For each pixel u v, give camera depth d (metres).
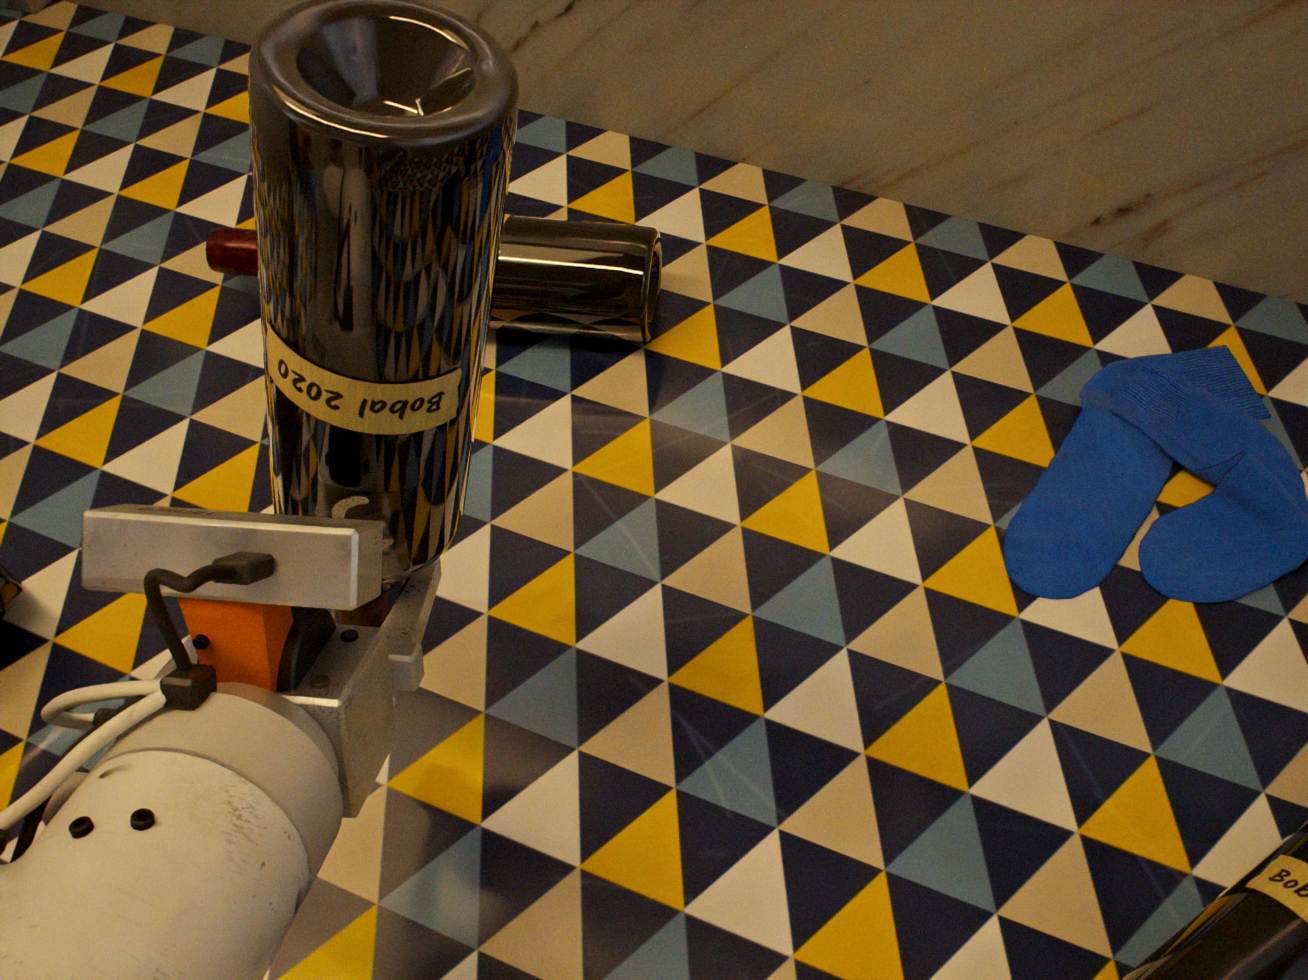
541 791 0.596
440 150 0.309
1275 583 0.657
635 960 0.545
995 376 0.755
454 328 0.366
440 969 0.545
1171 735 0.604
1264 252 0.770
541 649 0.645
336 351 0.359
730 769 0.601
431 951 0.550
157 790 0.324
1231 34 0.673
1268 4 0.652
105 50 1.009
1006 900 0.557
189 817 0.319
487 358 0.777
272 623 0.374
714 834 0.580
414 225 0.324
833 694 0.624
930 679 0.628
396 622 0.457
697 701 0.624
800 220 0.850
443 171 0.314
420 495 0.422
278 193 0.324
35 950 0.273
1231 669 0.626
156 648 0.652
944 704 0.619
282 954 0.551
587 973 0.542
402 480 0.410
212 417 0.753
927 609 0.654
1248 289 0.796
